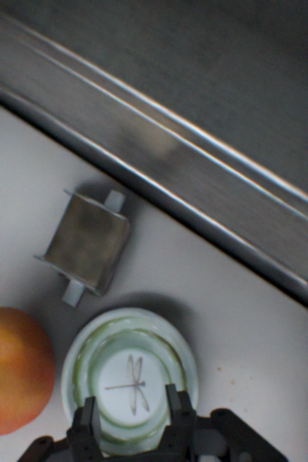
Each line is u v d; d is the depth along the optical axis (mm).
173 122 224
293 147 212
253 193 236
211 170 244
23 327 280
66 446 237
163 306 328
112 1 231
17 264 346
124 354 321
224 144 217
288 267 299
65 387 310
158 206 352
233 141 216
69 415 307
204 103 219
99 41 230
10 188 353
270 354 315
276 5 219
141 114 241
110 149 317
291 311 315
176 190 305
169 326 303
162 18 226
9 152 355
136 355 319
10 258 348
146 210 336
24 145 354
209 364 320
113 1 231
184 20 224
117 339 321
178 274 329
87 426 248
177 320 326
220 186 254
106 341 321
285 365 313
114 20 230
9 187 353
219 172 240
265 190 226
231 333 320
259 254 303
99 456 202
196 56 222
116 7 230
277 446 309
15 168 353
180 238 331
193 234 330
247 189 236
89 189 343
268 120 214
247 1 221
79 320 336
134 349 320
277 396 312
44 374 285
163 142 252
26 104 337
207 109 219
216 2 223
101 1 232
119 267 335
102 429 315
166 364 315
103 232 309
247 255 318
